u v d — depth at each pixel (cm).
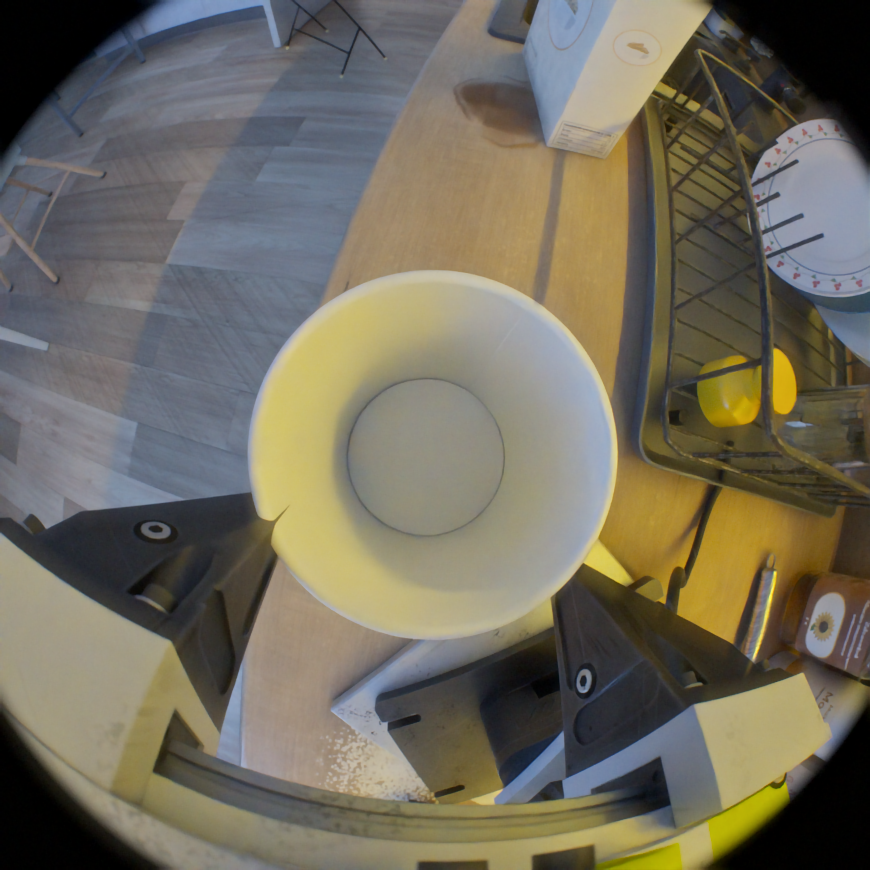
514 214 25.9
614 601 7.8
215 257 113.2
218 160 114.9
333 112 118.9
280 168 116.2
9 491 101.1
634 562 25.2
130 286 110.4
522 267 25.7
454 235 25.5
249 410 111.8
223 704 5.2
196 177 114.0
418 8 126.7
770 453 15.5
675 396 25.6
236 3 99.6
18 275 105.2
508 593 8.3
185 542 5.5
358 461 14.7
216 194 114.2
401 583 9.7
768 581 24.3
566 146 26.0
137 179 112.2
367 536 12.2
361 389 13.1
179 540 5.4
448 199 25.6
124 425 108.3
